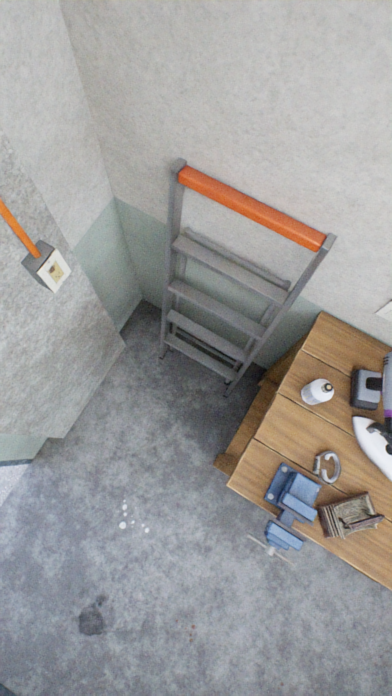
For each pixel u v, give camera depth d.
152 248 1.471
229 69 0.648
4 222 0.783
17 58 0.703
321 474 1.030
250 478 1.027
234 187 0.903
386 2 0.460
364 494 1.001
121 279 1.719
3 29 0.652
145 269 1.714
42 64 0.758
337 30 0.513
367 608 1.721
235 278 1.106
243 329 1.314
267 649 1.679
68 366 1.491
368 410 1.076
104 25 0.709
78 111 0.917
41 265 0.922
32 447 1.814
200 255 1.128
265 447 1.049
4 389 1.138
